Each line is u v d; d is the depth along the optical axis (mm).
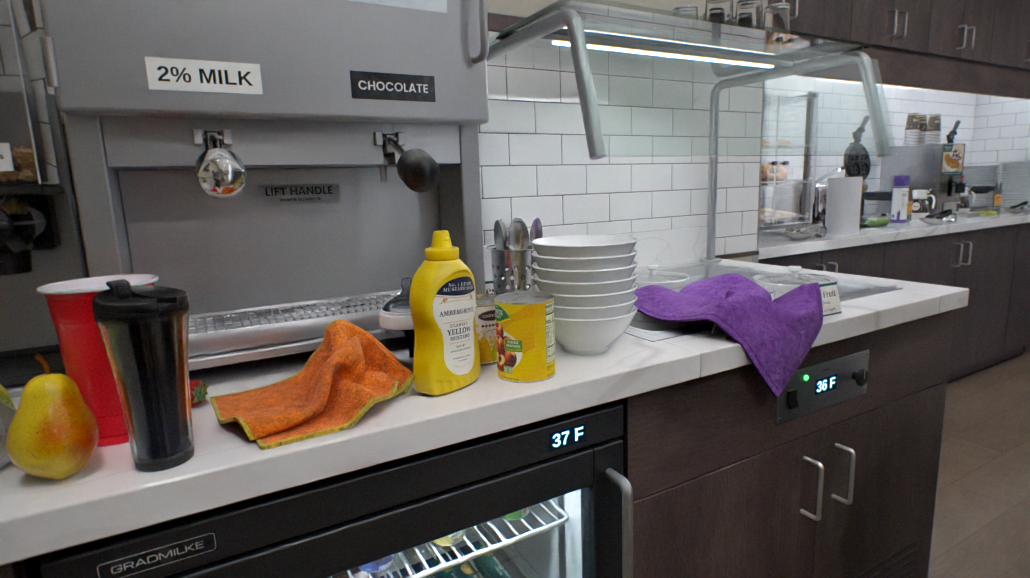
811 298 957
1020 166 3366
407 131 861
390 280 981
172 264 818
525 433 682
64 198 883
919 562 1291
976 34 2944
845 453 1075
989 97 3808
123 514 482
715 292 1109
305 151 793
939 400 1235
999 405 2710
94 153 678
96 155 679
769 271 1473
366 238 951
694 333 912
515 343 701
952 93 3710
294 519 558
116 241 700
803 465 1011
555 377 726
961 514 1861
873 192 2839
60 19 612
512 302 700
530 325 696
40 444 475
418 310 654
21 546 450
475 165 923
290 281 900
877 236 2316
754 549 971
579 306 771
